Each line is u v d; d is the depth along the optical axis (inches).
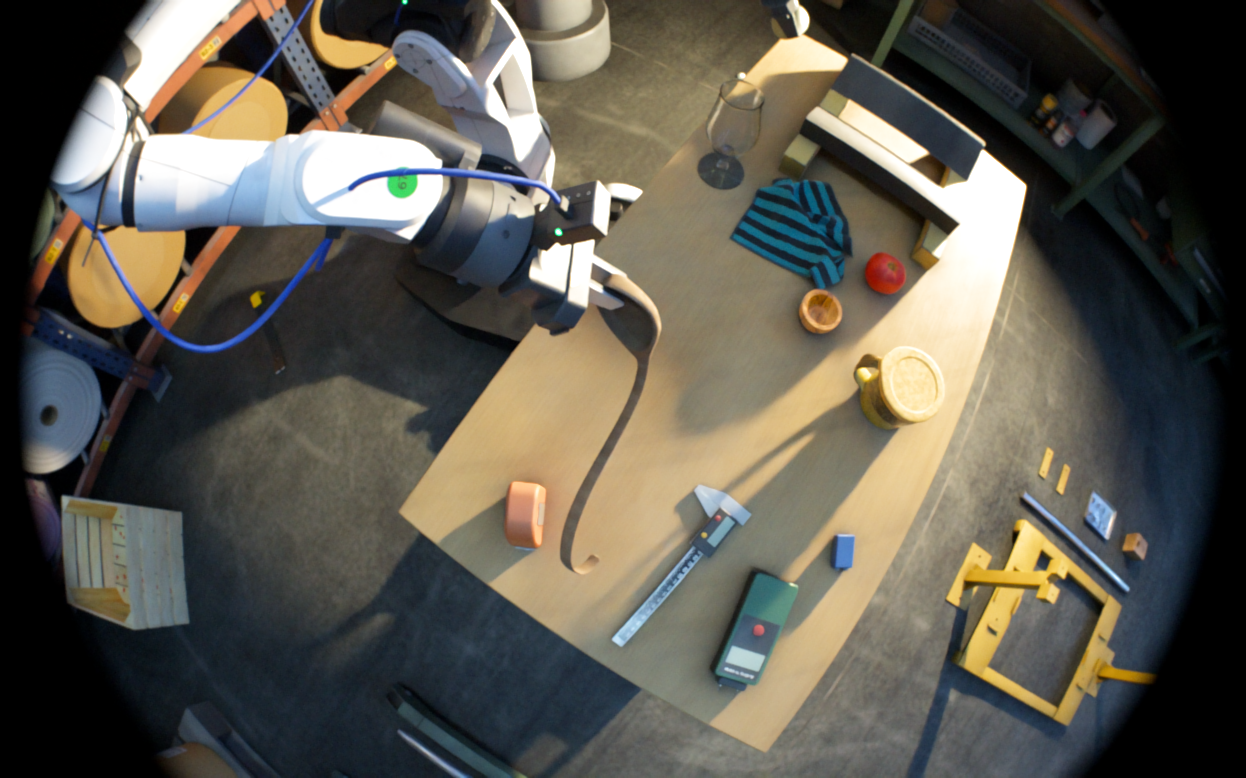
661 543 26.45
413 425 58.50
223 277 63.19
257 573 52.92
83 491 47.59
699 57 74.20
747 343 29.26
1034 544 53.85
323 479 56.48
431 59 25.38
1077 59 61.48
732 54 74.71
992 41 69.28
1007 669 51.04
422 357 60.59
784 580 26.00
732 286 30.13
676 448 27.71
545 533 26.45
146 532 45.82
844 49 76.78
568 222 15.87
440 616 53.05
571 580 25.86
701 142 32.81
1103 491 57.35
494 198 16.08
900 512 26.94
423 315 61.94
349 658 51.02
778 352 29.17
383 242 64.51
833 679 51.76
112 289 44.52
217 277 63.19
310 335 61.05
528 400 28.20
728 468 27.49
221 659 49.23
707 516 26.84
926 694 50.78
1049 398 61.00
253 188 11.45
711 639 25.17
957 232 31.85
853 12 80.50
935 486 57.73
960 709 49.90
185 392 58.54
